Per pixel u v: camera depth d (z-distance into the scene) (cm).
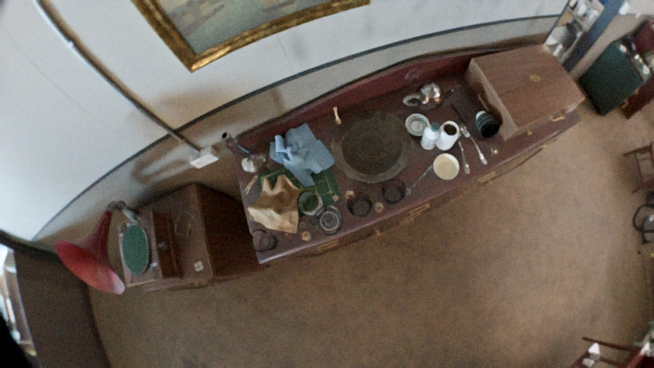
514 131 88.4
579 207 172.6
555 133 99.5
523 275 156.4
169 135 75.6
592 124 203.2
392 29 79.3
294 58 74.7
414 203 90.2
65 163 47.9
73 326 76.8
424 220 176.2
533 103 89.9
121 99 50.4
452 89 97.5
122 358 109.4
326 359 138.6
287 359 137.5
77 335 74.9
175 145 82.0
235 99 78.4
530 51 101.2
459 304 152.2
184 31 45.6
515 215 174.3
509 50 100.8
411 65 94.3
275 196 89.3
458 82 109.1
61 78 28.3
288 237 85.8
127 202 95.1
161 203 104.0
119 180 78.0
